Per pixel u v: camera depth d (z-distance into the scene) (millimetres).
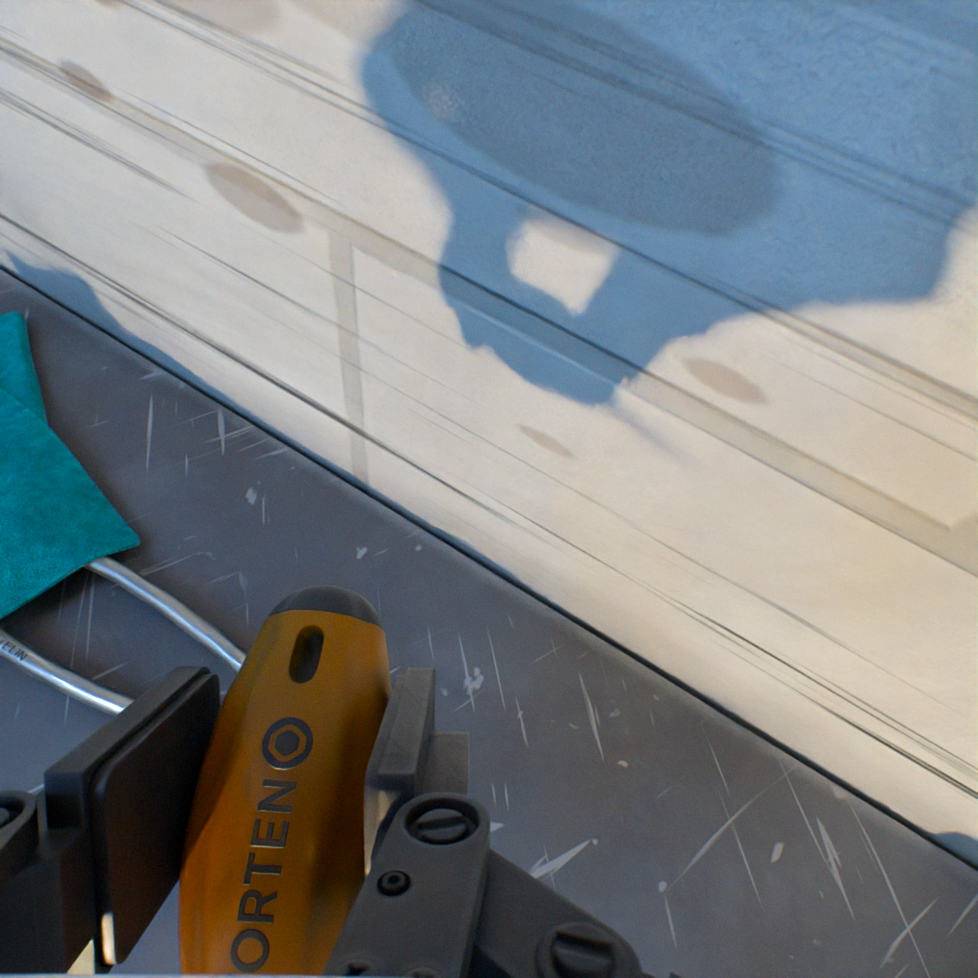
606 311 166
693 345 159
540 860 243
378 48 148
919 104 103
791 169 120
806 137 115
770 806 265
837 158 115
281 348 270
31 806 78
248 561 294
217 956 92
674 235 141
